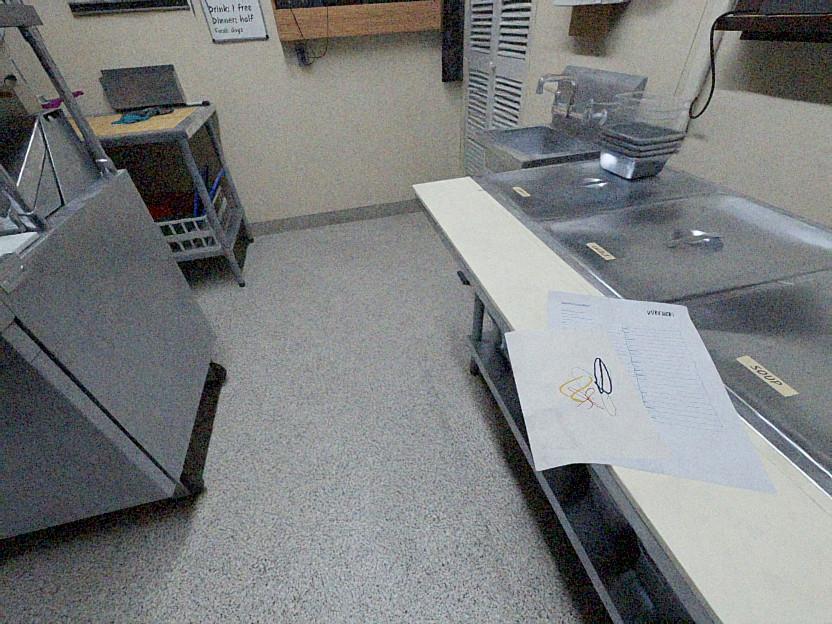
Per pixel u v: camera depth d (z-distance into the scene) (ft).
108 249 3.251
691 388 1.515
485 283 2.178
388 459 4.383
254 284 7.507
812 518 1.122
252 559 3.636
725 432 1.355
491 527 3.748
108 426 2.842
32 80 6.544
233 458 4.500
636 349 1.700
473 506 3.916
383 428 4.717
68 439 2.732
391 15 6.912
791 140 2.663
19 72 6.414
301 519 3.905
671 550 1.079
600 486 2.841
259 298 7.112
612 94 4.000
